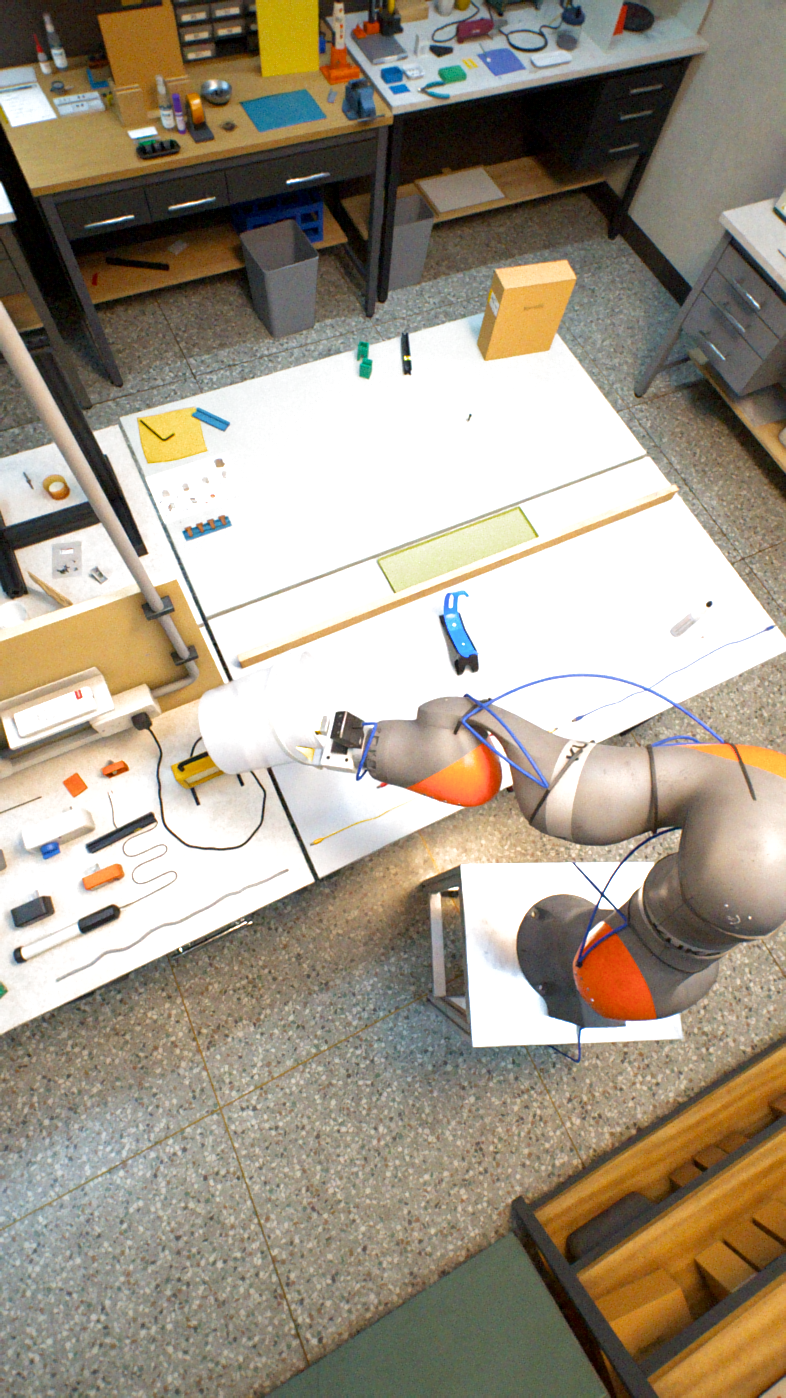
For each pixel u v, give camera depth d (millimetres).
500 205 2931
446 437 1616
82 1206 1621
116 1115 1696
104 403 2545
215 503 1490
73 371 2356
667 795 711
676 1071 1840
